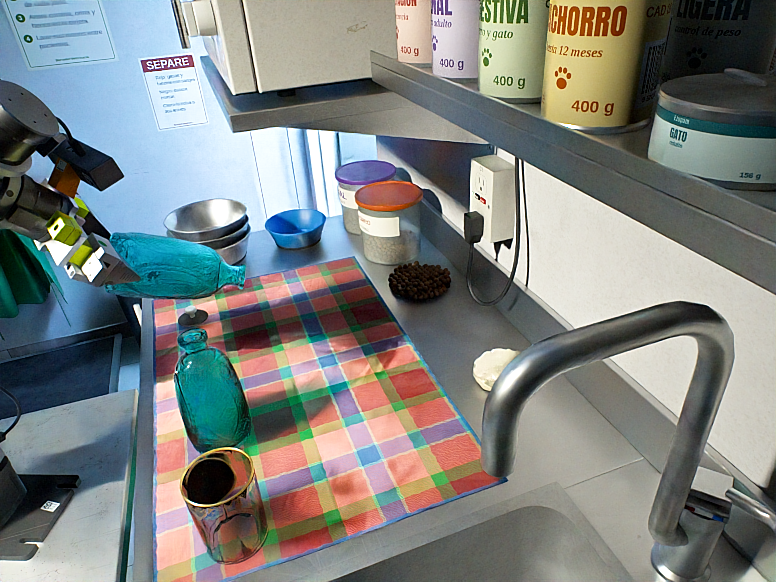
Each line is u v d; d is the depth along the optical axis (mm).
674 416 613
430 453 688
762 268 232
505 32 413
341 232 1248
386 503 630
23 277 2157
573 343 319
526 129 373
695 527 492
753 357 505
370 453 693
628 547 569
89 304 2382
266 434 732
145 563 585
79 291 2340
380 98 700
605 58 334
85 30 1910
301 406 772
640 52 333
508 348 859
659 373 627
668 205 272
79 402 957
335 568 567
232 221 1192
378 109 706
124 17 1933
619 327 329
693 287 552
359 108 697
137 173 2195
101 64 1976
